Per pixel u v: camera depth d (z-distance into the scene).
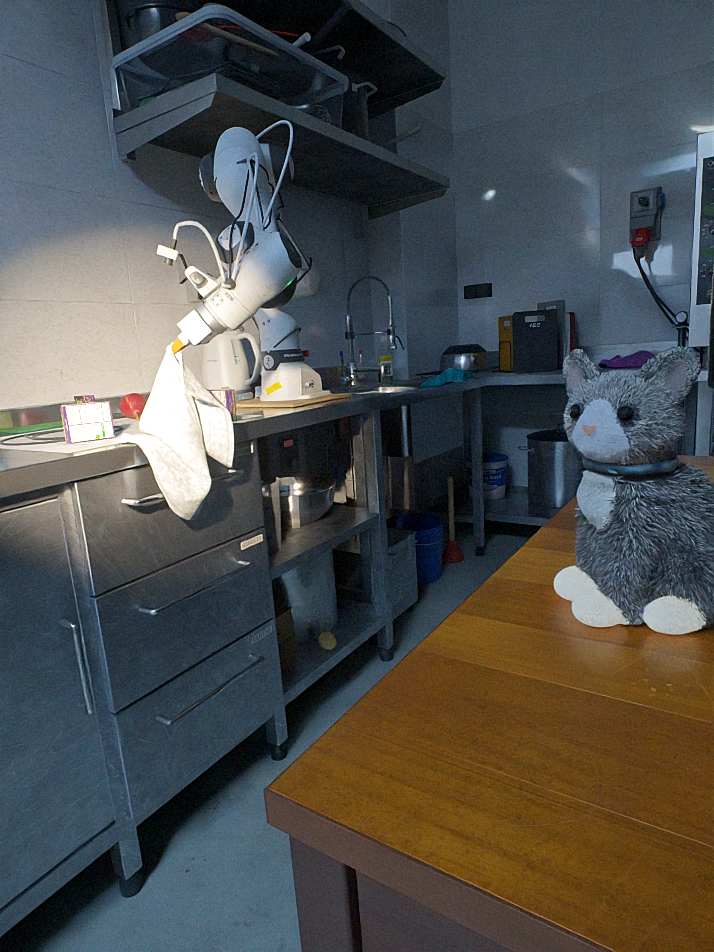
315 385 1.767
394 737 0.389
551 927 0.258
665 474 0.495
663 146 2.691
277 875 1.189
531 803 0.326
